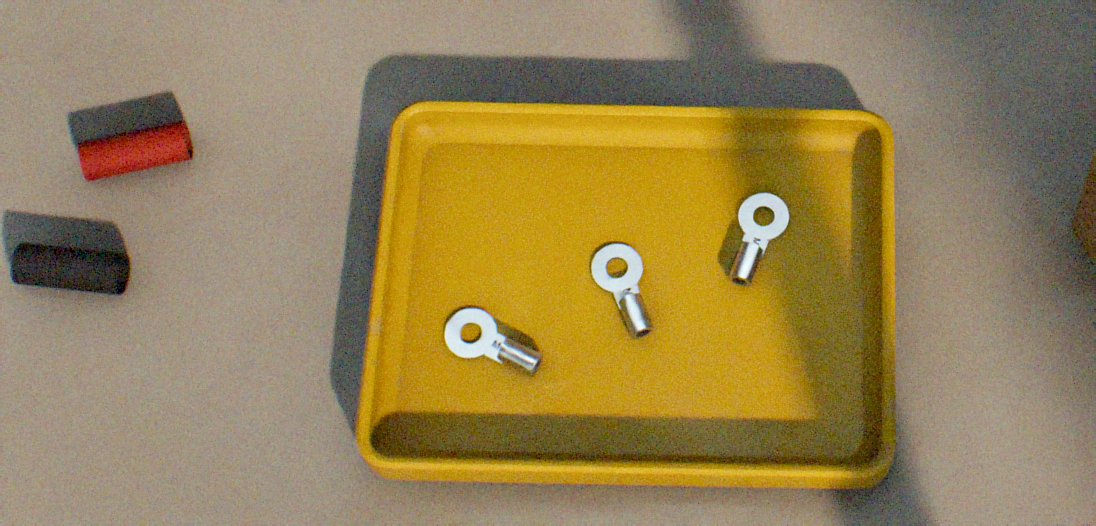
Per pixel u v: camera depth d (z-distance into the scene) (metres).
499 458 0.479
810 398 0.498
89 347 0.503
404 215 0.515
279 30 0.544
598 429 0.493
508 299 0.507
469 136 0.526
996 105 0.539
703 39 0.546
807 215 0.519
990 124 0.536
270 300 0.510
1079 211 0.513
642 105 0.521
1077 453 0.497
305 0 0.548
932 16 0.550
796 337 0.505
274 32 0.543
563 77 0.540
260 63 0.539
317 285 0.512
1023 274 0.518
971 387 0.504
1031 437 0.499
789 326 0.506
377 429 0.489
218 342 0.504
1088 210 0.507
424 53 0.542
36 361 0.501
